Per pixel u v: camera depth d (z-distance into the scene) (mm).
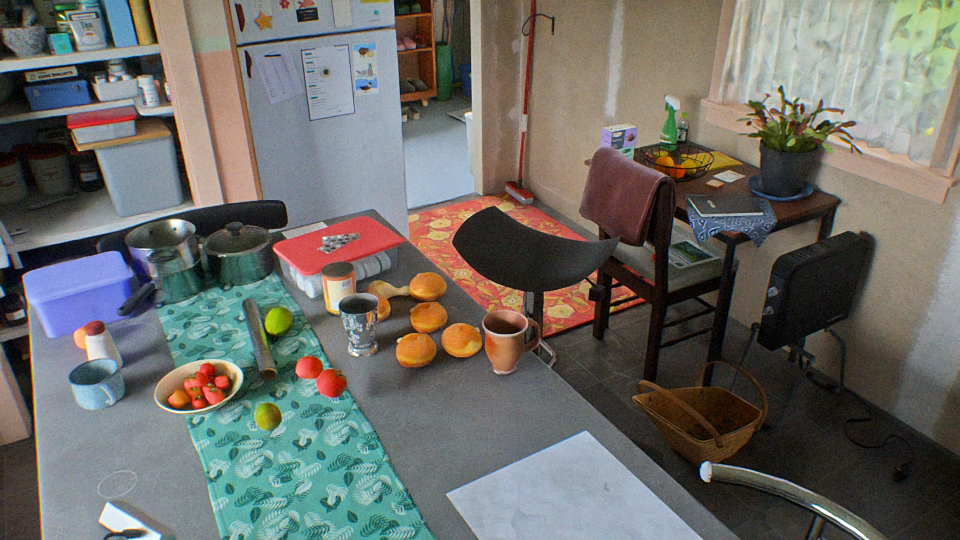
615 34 3505
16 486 2459
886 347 2663
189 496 1211
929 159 2422
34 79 2546
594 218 2694
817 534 1176
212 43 2438
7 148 2957
